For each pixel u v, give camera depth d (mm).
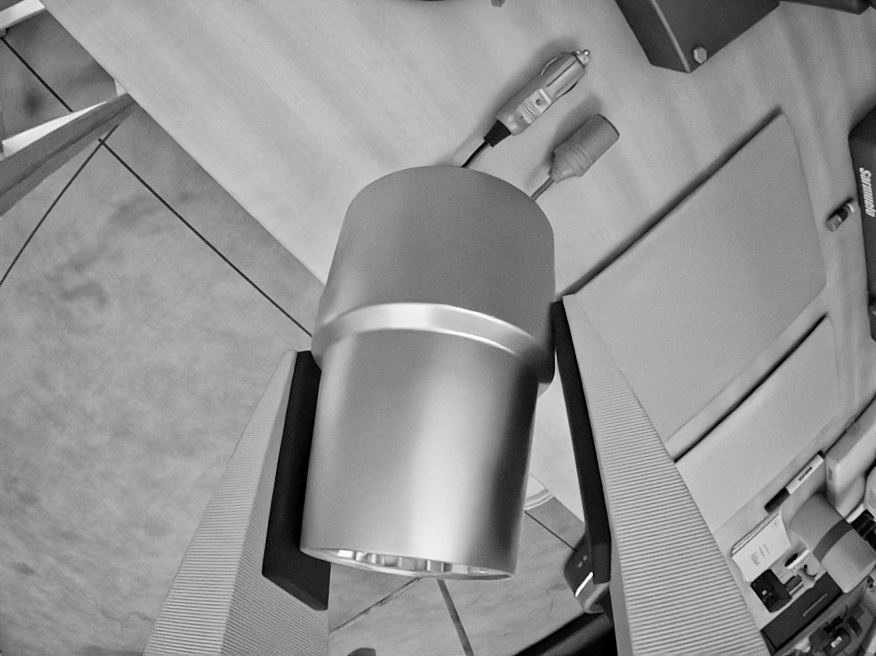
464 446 54
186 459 1473
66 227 1063
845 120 431
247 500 57
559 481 545
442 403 55
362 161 334
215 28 265
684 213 411
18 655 1724
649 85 360
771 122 396
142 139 1036
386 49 302
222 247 1220
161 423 1392
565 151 349
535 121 352
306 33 283
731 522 749
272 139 310
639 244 416
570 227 401
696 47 306
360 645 2226
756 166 406
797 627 1876
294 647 56
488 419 56
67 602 1628
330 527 52
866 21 376
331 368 62
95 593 1641
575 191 387
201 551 53
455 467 53
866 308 602
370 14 288
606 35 332
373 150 332
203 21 260
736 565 865
